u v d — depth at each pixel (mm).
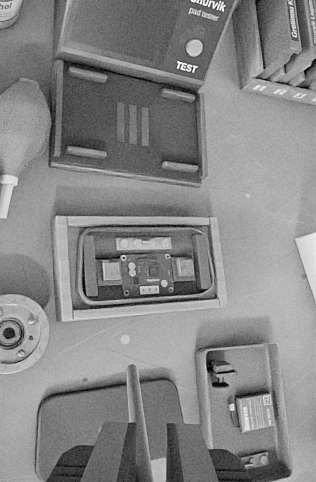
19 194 433
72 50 452
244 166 555
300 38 542
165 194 500
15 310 385
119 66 477
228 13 472
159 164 483
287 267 550
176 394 447
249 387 491
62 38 443
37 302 419
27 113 397
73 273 420
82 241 416
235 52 588
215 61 571
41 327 389
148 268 447
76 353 424
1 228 419
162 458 437
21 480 383
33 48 471
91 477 65
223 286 475
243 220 537
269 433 489
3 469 379
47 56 476
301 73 570
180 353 468
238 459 84
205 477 66
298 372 524
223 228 523
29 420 395
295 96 600
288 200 573
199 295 455
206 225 485
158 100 500
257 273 529
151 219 457
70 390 415
